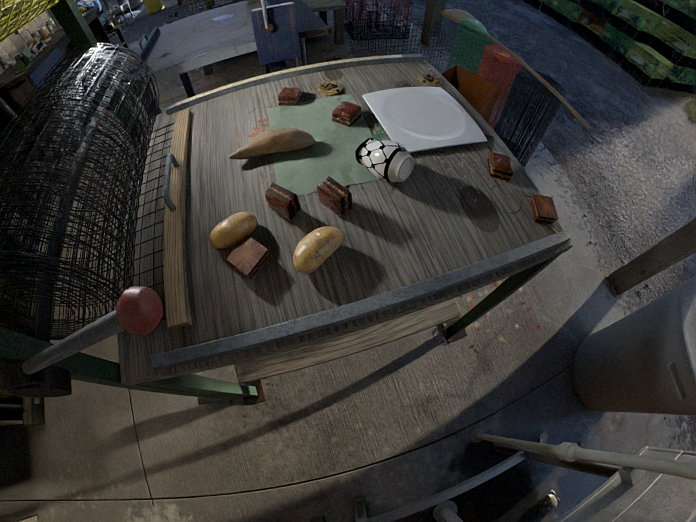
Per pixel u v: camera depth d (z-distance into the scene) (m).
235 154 0.616
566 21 3.914
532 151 1.665
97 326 0.181
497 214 0.587
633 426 0.985
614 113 2.253
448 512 0.864
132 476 0.935
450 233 0.565
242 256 0.507
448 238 0.561
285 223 0.575
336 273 0.530
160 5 3.907
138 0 4.504
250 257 0.506
